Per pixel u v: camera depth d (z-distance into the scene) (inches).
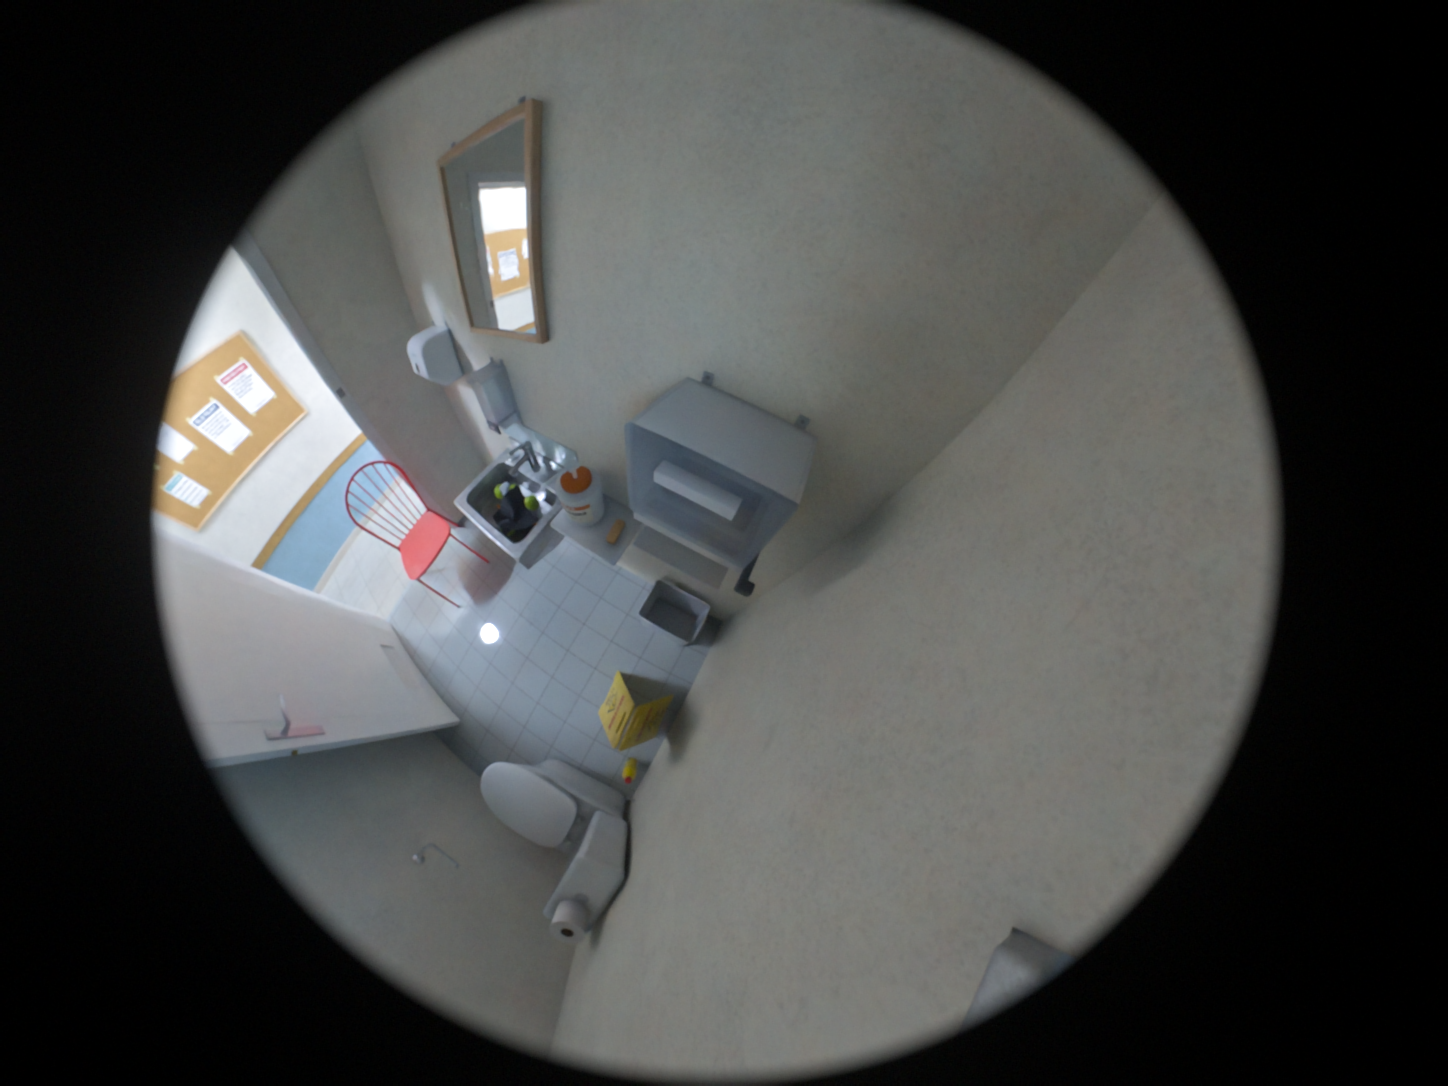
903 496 16.29
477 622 46.78
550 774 27.74
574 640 52.94
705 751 24.00
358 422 17.42
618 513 36.47
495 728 35.87
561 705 44.47
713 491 14.24
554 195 6.41
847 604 17.35
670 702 50.89
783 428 16.70
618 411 23.14
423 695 28.43
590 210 7.73
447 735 29.34
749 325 12.93
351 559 34.70
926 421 12.39
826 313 10.57
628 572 64.62
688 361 16.52
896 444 14.69
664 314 13.95
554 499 37.60
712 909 4.72
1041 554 4.72
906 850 2.86
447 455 44.51
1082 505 3.28
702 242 9.20
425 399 31.16
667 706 49.03
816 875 4.10
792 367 14.13
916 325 8.63
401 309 14.80
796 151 3.49
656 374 18.34
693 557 24.44
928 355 9.48
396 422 26.39
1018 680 3.81
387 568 40.88
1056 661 2.85
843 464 18.02
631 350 17.16
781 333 12.62
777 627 28.20
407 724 18.25
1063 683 2.33
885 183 3.47
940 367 9.56
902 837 3.38
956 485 10.90
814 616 21.34
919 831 3.13
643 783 37.15
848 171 3.65
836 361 12.59
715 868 7.83
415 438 32.97
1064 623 3.07
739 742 19.04
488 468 34.65
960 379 9.30
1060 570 3.77
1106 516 2.34
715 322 13.47
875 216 5.10
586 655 52.04
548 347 19.03
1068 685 2.16
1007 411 7.56
